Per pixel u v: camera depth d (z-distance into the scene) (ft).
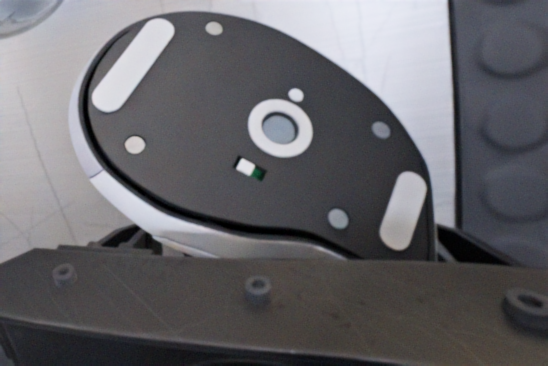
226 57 0.452
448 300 0.204
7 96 0.692
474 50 0.410
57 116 0.659
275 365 0.254
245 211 0.365
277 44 0.450
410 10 0.444
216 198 0.376
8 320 0.297
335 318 0.218
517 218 0.409
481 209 0.422
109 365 0.320
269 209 0.361
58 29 0.641
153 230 0.399
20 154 0.695
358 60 0.476
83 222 0.661
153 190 0.390
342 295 0.229
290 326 0.224
